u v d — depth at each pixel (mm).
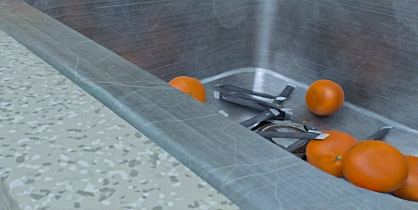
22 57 230
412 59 461
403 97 480
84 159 147
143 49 483
